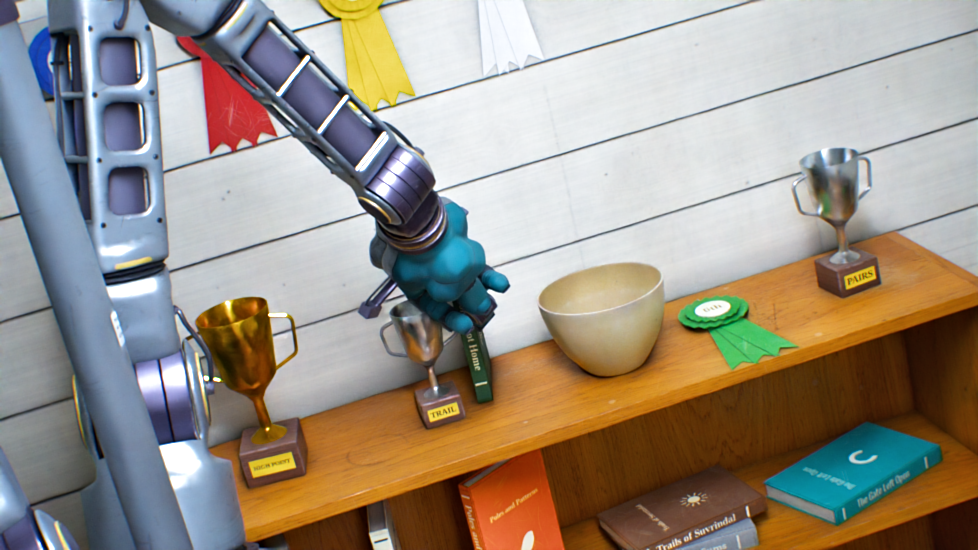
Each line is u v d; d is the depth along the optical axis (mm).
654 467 2543
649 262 2487
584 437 2499
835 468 2451
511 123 2373
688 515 2371
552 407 2233
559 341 2260
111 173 1678
